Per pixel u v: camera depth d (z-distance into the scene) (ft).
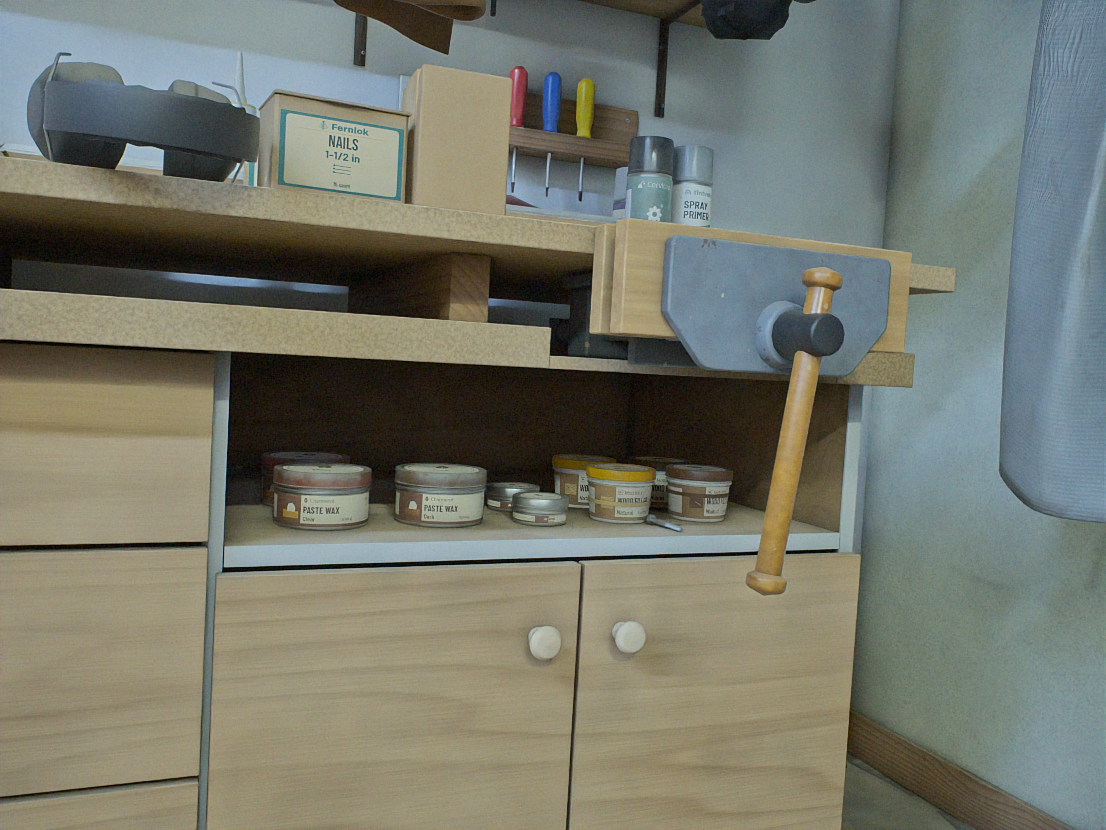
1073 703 4.819
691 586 3.376
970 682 5.429
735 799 3.509
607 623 3.256
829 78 5.969
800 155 5.924
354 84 4.856
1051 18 3.432
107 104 2.041
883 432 6.150
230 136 2.181
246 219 2.408
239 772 2.817
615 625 3.262
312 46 4.765
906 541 5.929
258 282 4.740
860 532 6.303
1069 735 4.834
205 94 2.449
